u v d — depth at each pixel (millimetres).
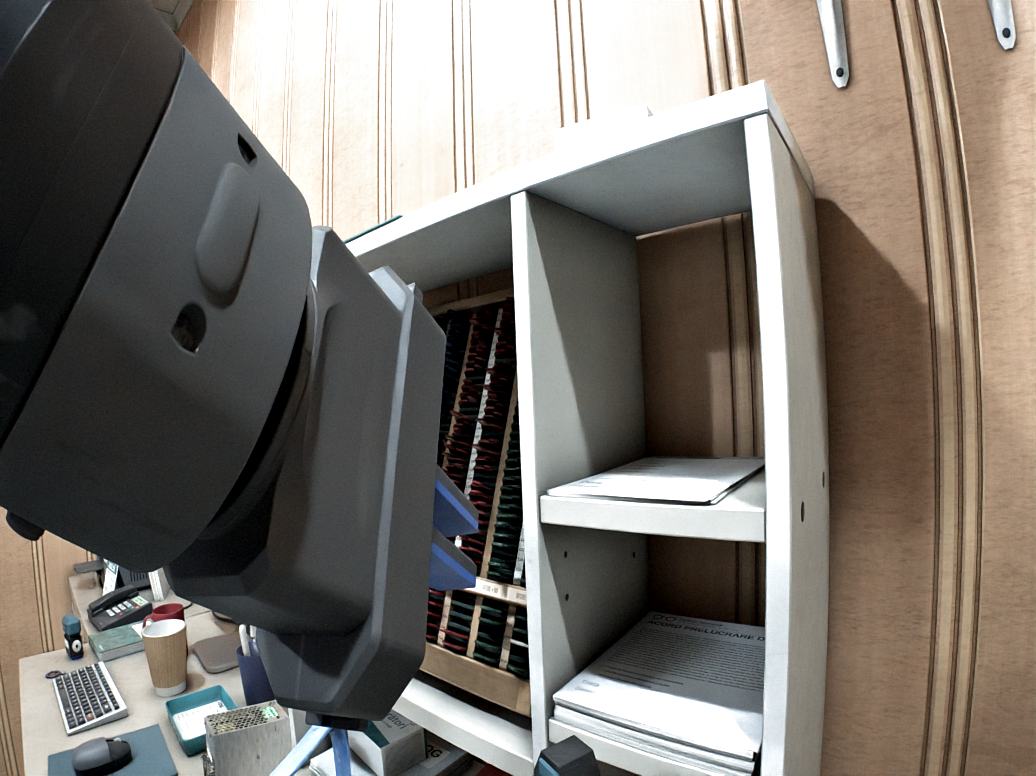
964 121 411
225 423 93
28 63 56
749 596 560
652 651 516
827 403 508
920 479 448
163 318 80
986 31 389
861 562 483
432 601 644
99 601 1301
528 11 749
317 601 125
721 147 389
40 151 59
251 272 96
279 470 118
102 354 72
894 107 454
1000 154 391
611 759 415
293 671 144
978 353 414
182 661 990
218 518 114
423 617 158
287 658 146
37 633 1534
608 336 569
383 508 151
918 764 435
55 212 62
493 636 584
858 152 480
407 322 177
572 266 519
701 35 584
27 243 60
